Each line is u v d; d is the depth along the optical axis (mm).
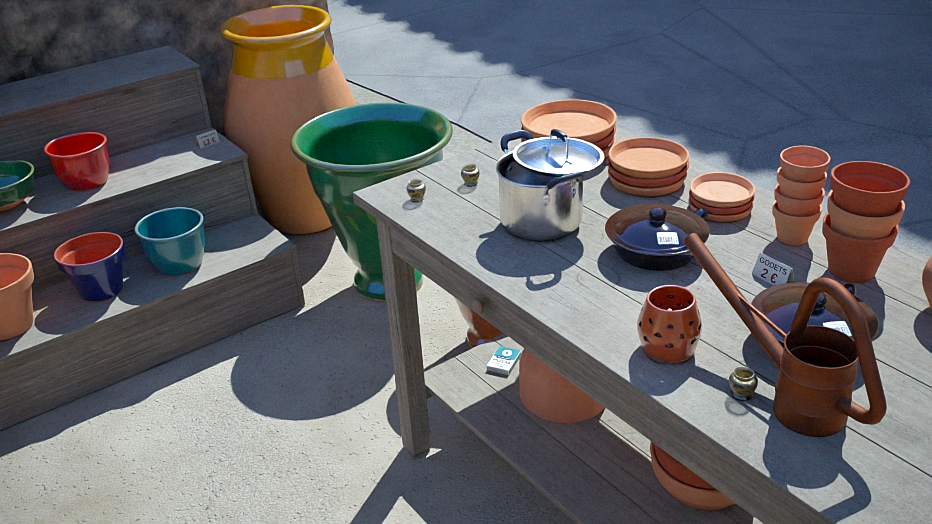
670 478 2018
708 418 1463
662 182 2068
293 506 2434
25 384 2736
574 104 2376
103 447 2669
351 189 2892
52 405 2815
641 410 1610
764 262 1784
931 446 1388
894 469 1352
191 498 2480
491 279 1837
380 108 3234
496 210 2079
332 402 2783
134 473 2570
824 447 1396
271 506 2440
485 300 1914
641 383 1543
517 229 1938
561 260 1885
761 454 1390
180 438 2686
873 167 1737
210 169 3123
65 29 3281
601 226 1994
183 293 2917
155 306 2888
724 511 2054
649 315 1555
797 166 1781
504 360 2523
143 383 2913
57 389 2803
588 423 2318
